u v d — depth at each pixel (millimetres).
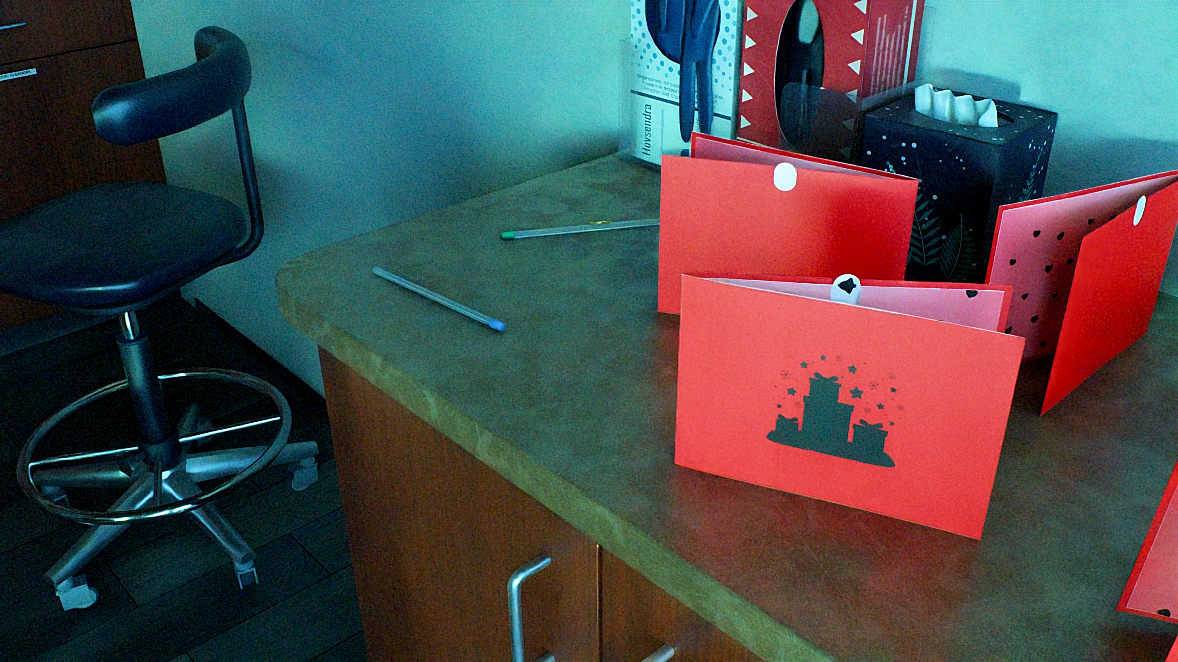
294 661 1611
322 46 1716
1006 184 793
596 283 842
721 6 948
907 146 812
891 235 709
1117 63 789
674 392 695
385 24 1549
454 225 952
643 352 743
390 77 1589
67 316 2546
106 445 2136
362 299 821
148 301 1516
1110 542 554
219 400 2288
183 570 1797
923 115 824
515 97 1372
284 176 1998
